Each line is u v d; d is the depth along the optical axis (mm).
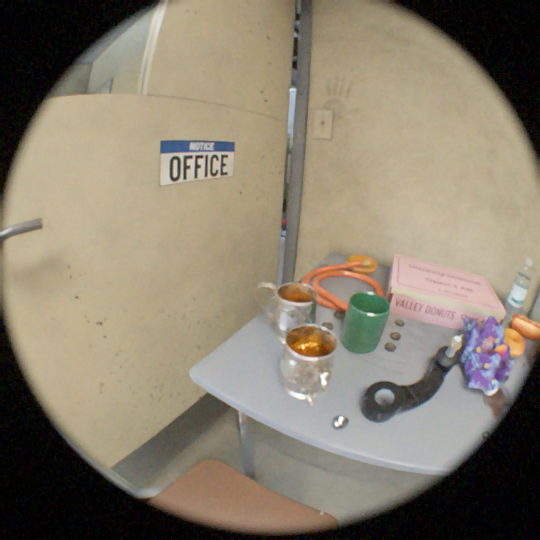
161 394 608
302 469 733
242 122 651
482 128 524
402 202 771
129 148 392
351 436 279
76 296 359
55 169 269
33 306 270
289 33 677
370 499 546
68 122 258
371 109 717
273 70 685
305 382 324
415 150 690
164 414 627
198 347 728
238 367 409
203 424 834
